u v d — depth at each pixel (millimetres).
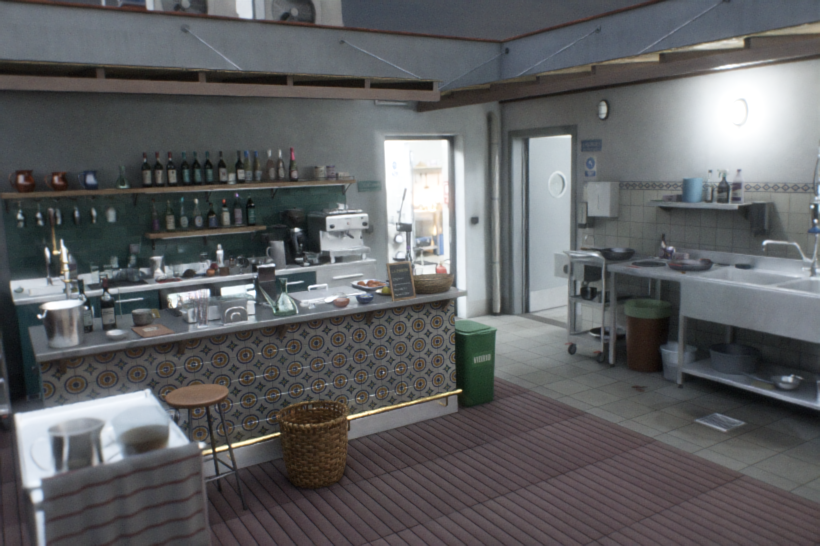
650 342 5692
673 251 5884
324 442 3779
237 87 4678
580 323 7121
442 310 4783
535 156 7854
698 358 5943
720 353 5101
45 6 5350
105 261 5798
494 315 8020
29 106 5377
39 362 3490
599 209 6555
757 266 5370
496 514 3514
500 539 3280
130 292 5396
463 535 3325
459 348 5022
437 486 3837
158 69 4449
